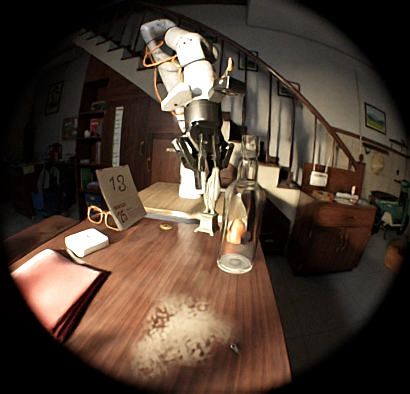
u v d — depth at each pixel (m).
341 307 0.935
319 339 0.708
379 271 1.229
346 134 2.248
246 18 2.021
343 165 2.356
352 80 2.009
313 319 0.898
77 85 2.541
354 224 1.239
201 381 0.101
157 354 0.129
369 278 1.175
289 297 1.170
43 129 2.796
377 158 2.152
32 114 2.769
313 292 1.185
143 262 0.296
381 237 2.041
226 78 0.267
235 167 1.683
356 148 2.263
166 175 1.773
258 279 0.273
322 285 1.253
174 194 0.772
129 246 0.340
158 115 1.659
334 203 1.234
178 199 0.706
